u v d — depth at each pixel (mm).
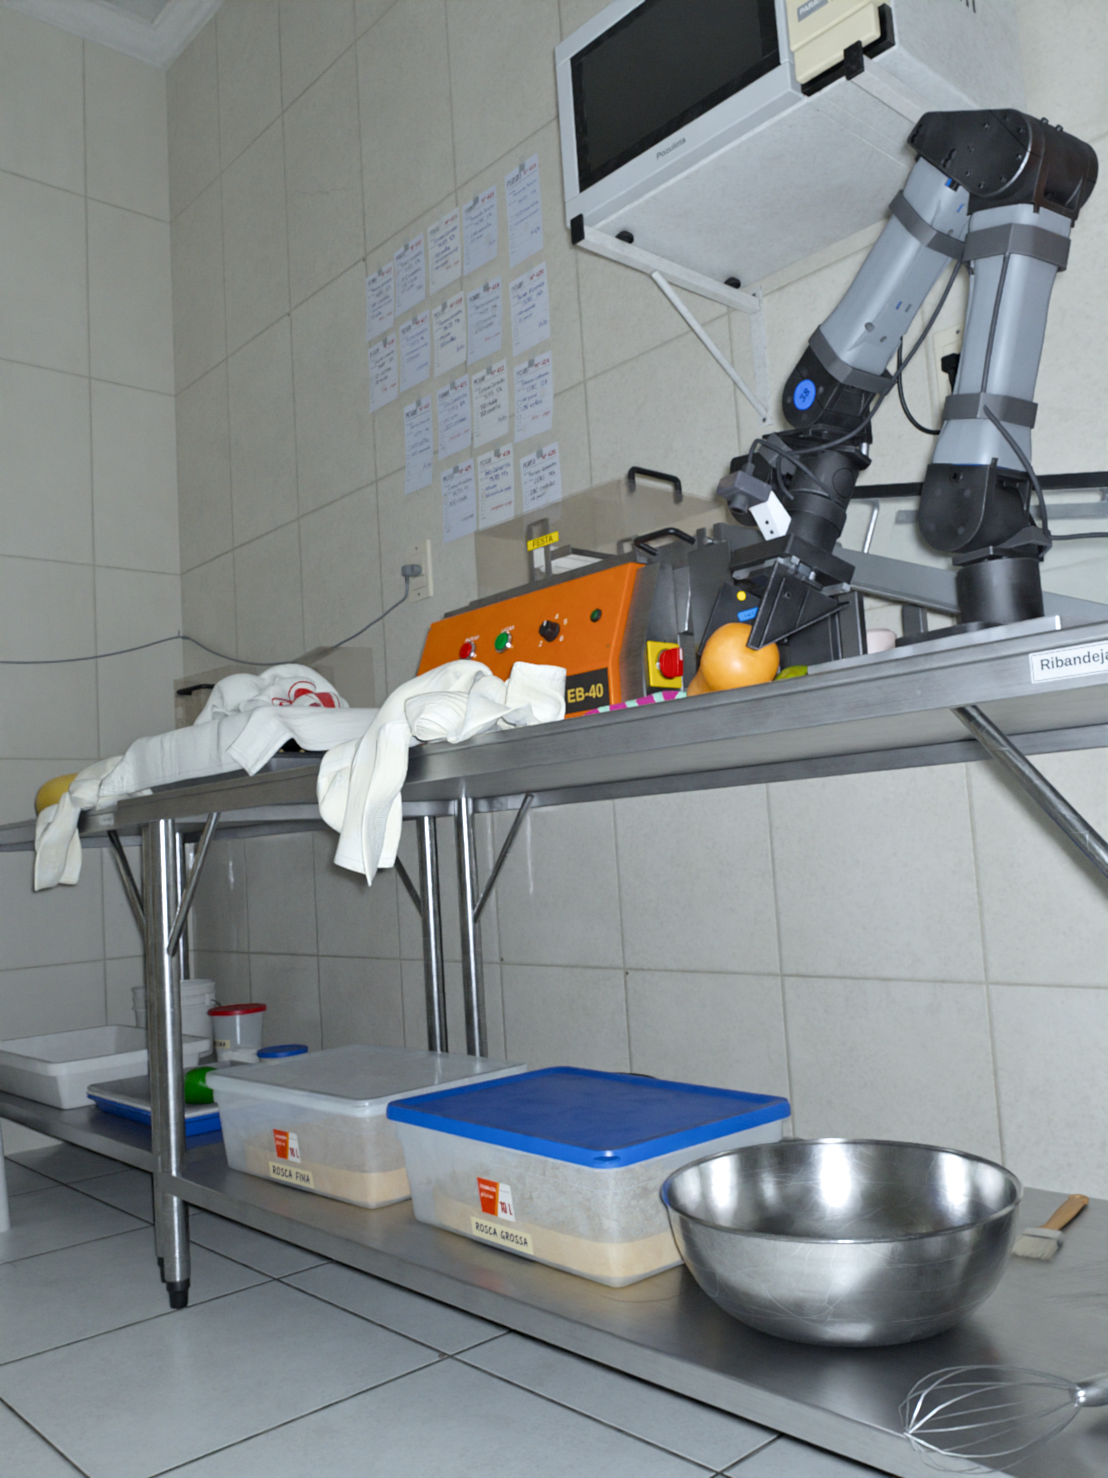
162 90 3438
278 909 2880
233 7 3145
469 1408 1387
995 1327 1042
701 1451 1254
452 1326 1636
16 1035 2887
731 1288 1021
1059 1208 1323
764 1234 984
